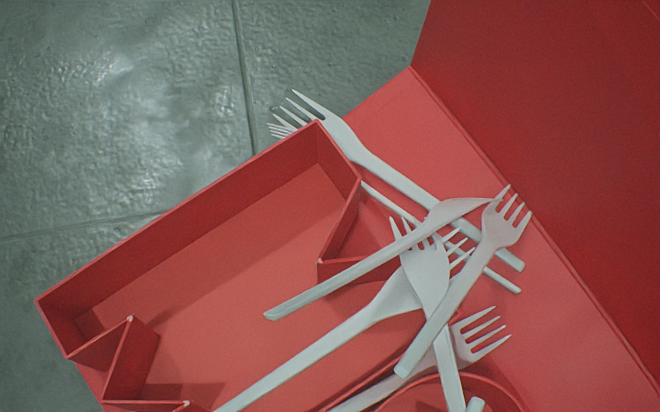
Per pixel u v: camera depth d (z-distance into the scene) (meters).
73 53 0.445
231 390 0.380
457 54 0.363
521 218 0.393
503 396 0.336
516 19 0.302
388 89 0.418
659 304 0.324
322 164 0.411
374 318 0.345
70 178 0.420
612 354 0.373
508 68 0.330
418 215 0.407
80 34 0.449
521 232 0.382
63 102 0.434
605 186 0.314
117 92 0.437
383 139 0.416
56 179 0.420
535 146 0.349
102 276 0.363
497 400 0.353
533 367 0.383
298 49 0.446
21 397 0.381
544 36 0.292
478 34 0.335
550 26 0.284
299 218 0.408
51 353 0.389
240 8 0.455
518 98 0.338
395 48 0.448
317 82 0.440
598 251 0.350
